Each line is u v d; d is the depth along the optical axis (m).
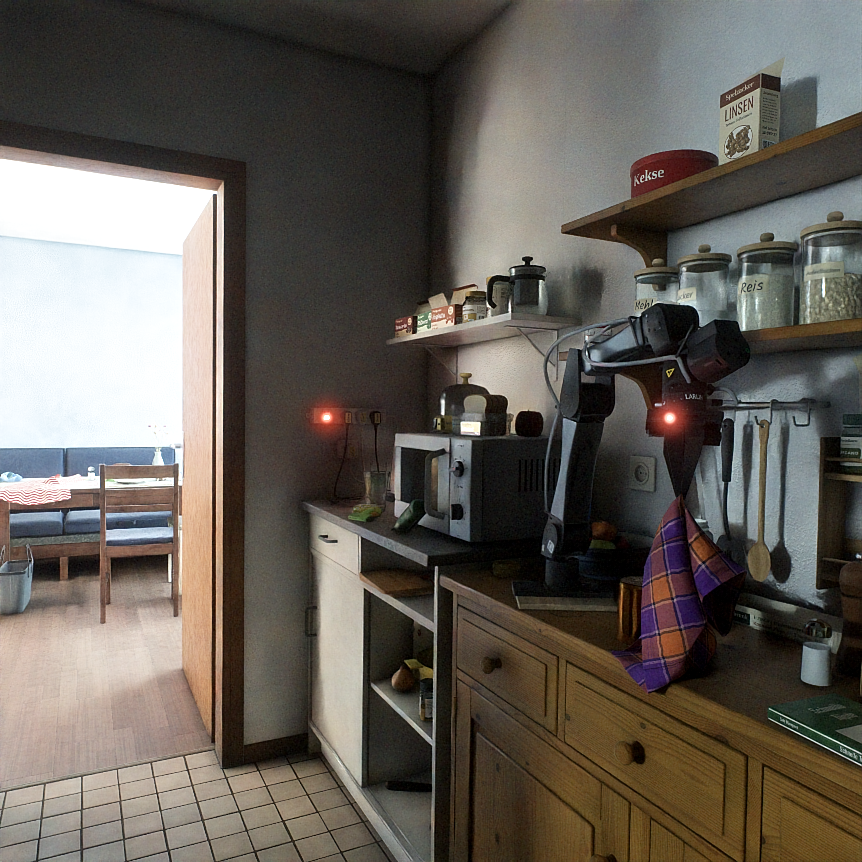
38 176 3.807
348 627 2.113
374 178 2.533
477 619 1.432
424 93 2.611
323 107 2.438
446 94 2.514
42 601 4.336
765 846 0.829
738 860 0.863
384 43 2.381
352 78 2.482
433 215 2.610
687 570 0.943
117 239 5.211
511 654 1.311
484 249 2.280
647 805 1.004
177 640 3.643
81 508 5.413
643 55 1.633
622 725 1.042
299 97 2.398
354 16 2.220
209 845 1.938
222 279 2.311
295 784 2.258
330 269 2.471
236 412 2.326
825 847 0.757
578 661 1.143
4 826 2.013
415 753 2.101
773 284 1.201
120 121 2.149
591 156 1.801
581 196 1.837
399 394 2.610
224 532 2.328
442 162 2.544
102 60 2.121
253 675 2.398
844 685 0.928
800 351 1.279
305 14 2.213
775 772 0.818
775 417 1.325
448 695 1.585
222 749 2.351
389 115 2.551
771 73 1.214
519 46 2.095
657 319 1.039
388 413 2.592
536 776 1.263
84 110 2.104
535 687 1.242
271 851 1.915
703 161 1.334
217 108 2.277
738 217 1.398
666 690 0.936
